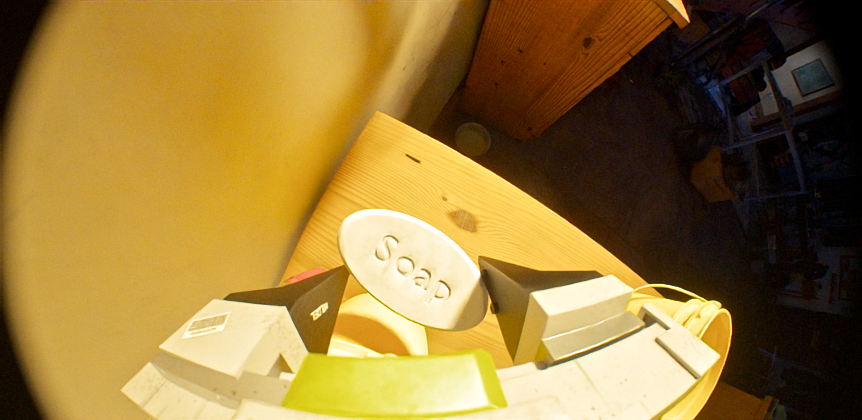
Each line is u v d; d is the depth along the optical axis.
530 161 0.963
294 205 0.255
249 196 0.171
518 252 0.294
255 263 0.222
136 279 0.071
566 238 0.298
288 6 0.096
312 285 0.079
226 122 0.111
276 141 0.172
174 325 0.112
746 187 1.095
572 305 0.050
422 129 0.677
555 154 0.972
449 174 0.298
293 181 0.229
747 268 1.035
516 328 0.068
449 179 0.297
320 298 0.079
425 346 0.217
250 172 0.159
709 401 0.297
